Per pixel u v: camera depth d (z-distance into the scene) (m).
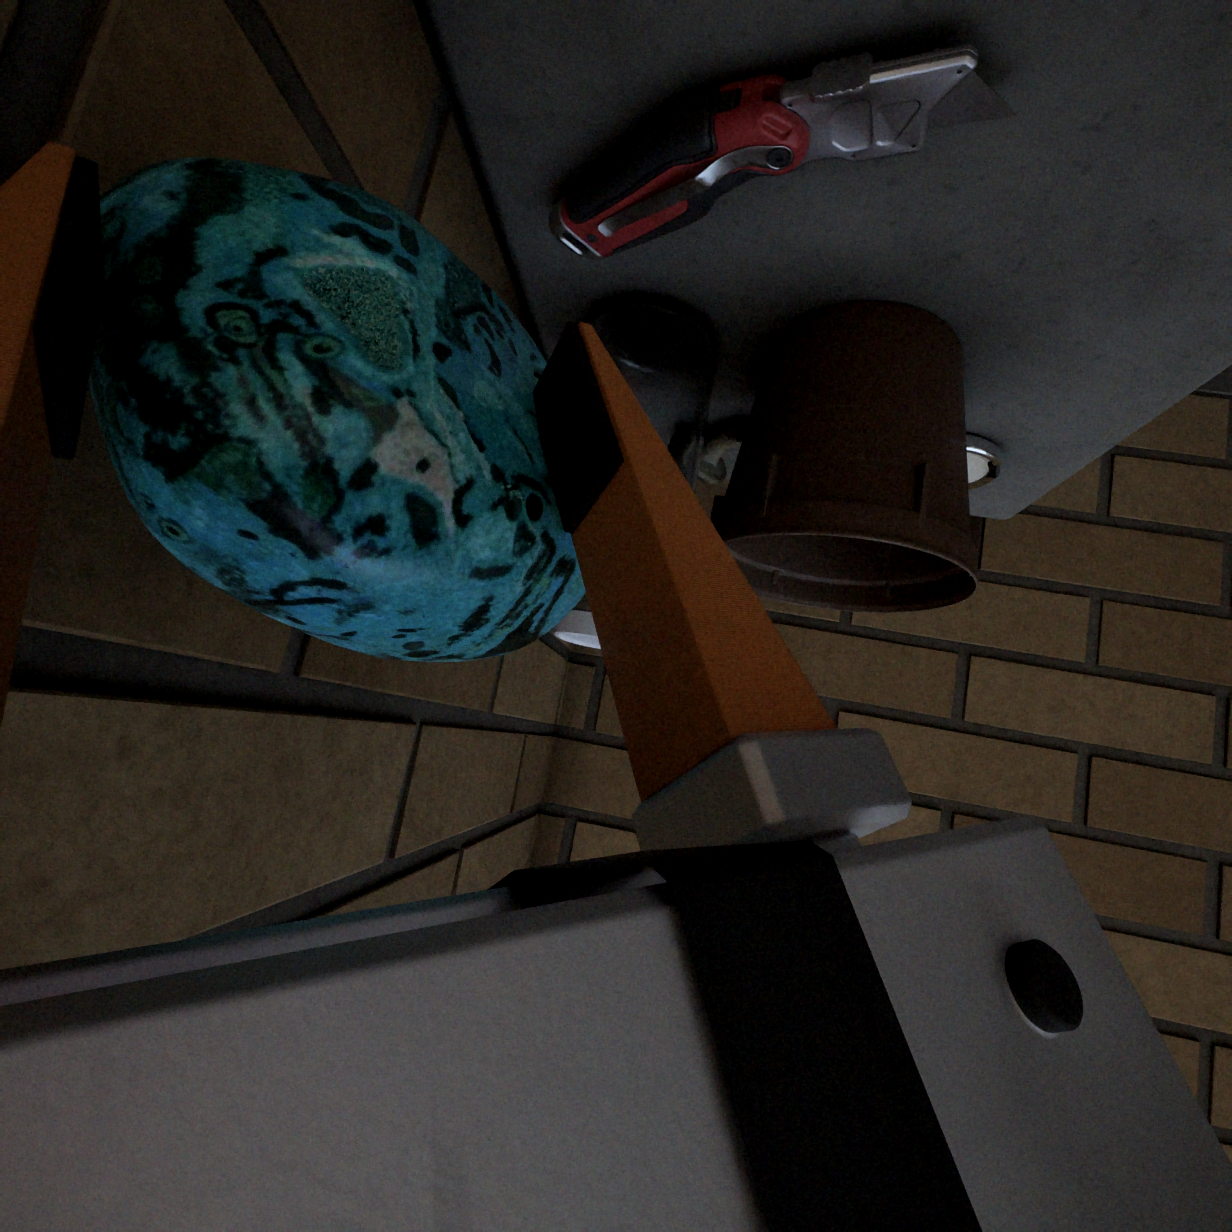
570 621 0.323
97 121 0.123
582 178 0.271
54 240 0.071
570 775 0.664
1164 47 0.189
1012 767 0.631
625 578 0.099
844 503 0.275
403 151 0.225
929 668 0.653
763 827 0.072
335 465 0.090
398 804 0.319
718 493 0.702
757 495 0.302
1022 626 0.653
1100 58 0.194
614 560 0.102
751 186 0.260
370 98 0.202
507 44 0.223
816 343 0.312
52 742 0.134
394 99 0.214
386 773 0.292
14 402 0.060
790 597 0.396
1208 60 0.190
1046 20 0.187
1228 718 0.623
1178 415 0.676
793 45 0.206
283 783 0.216
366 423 0.091
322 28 0.177
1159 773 0.619
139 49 0.128
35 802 0.133
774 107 0.209
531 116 0.248
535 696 0.556
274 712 0.205
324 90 0.183
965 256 0.274
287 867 0.228
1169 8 0.179
